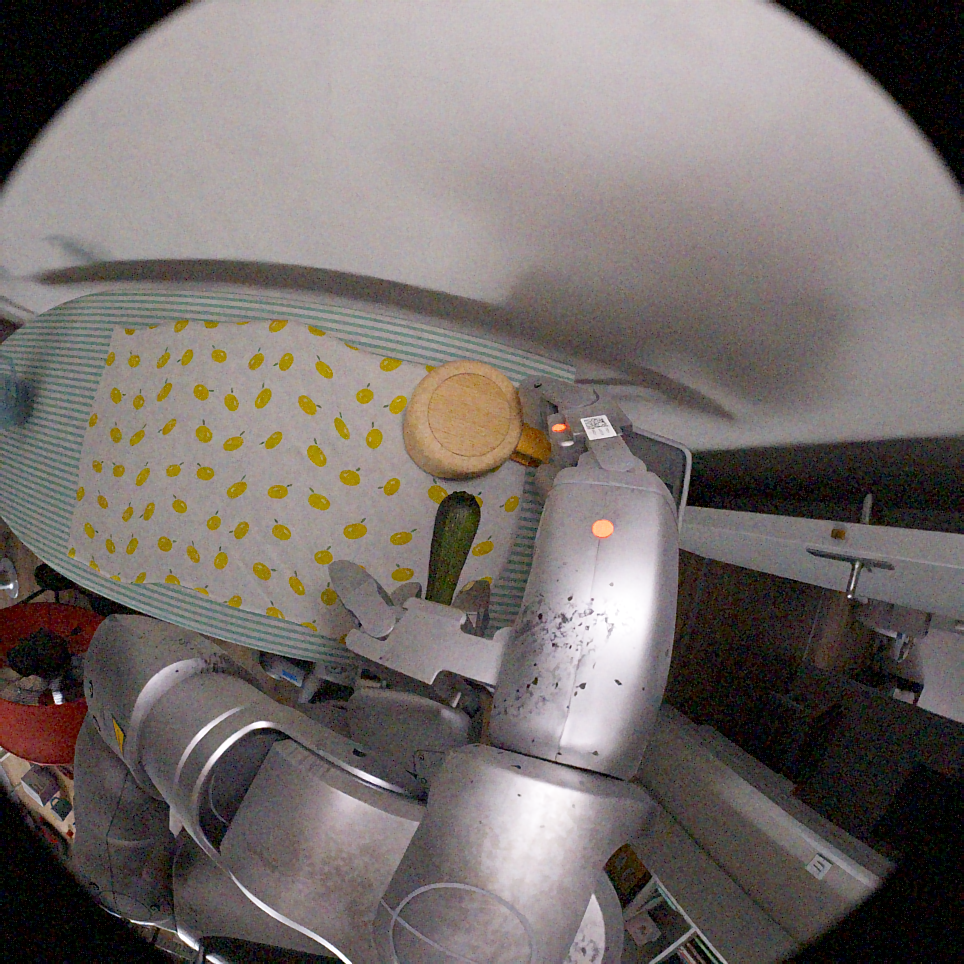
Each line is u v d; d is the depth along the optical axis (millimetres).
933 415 194
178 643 94
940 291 80
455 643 95
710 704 1593
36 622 577
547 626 70
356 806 53
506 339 420
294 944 73
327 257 278
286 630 295
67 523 226
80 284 258
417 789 71
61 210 113
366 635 103
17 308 258
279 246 256
